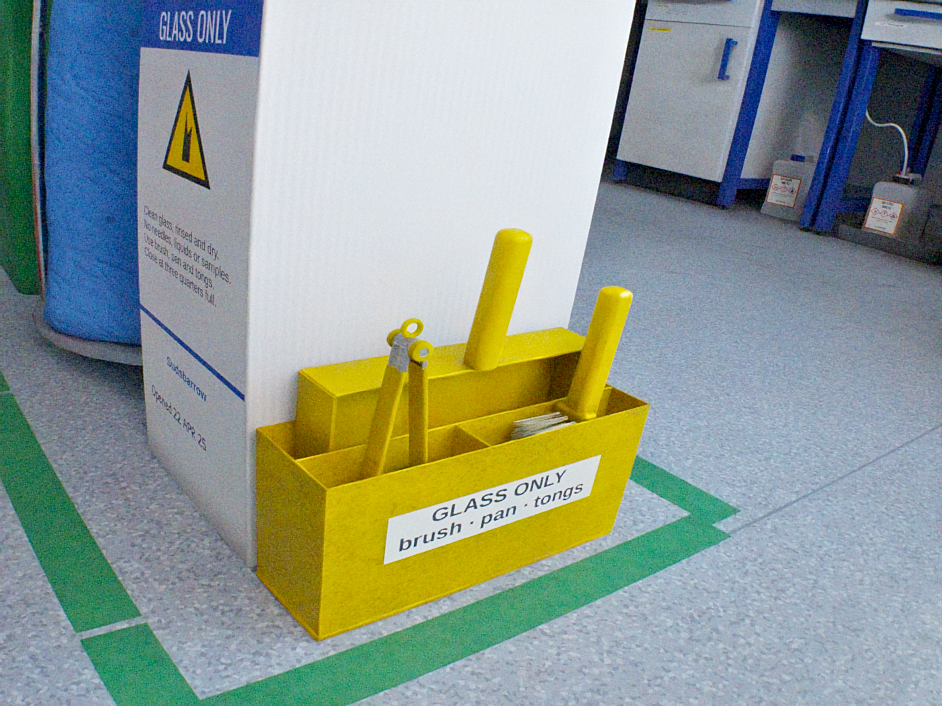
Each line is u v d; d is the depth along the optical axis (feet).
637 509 2.565
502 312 1.829
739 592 2.171
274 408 1.882
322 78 1.570
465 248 2.010
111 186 2.678
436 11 1.647
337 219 1.750
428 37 1.667
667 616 2.046
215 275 1.825
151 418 2.483
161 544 2.115
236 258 1.713
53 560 1.972
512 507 2.021
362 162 1.720
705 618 2.048
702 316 4.724
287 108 1.557
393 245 1.873
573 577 2.178
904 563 2.362
